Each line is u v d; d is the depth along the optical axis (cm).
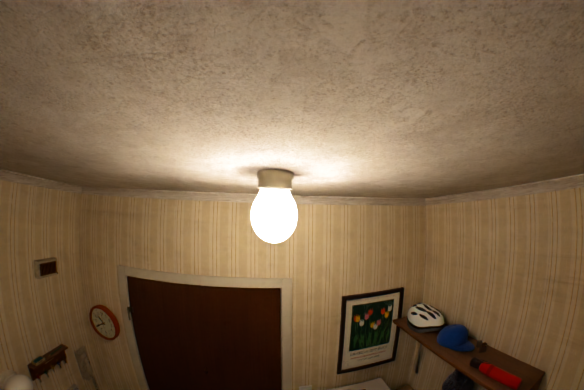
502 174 43.9
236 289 101.6
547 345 32.9
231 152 35.1
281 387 99.9
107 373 74.0
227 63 13.1
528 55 7.6
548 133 16.7
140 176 57.4
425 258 122.3
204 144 30.5
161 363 85.6
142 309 89.6
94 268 86.3
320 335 105.2
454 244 99.1
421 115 19.7
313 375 100.5
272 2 8.3
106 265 88.6
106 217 92.6
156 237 97.5
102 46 8.5
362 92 16.8
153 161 39.6
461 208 96.4
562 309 32.5
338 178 59.0
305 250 110.6
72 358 54.4
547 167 31.7
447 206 107.3
